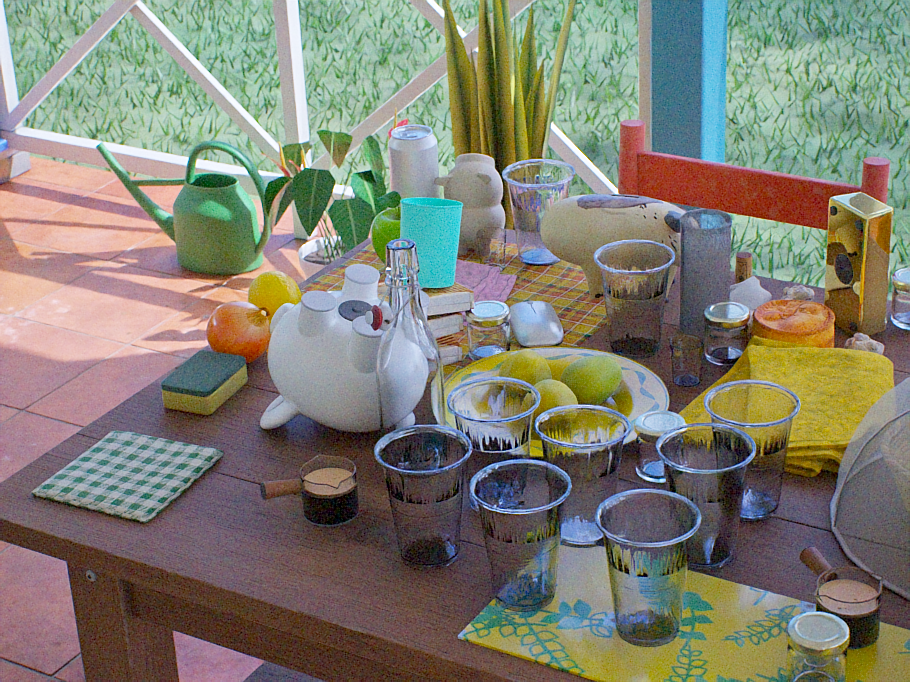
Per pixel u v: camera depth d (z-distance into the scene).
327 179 3.883
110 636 2.058
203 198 4.315
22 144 4.899
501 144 3.777
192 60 4.520
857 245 2.222
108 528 1.963
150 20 4.531
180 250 4.403
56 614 3.161
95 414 3.789
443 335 2.247
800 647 1.623
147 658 2.084
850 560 1.846
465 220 2.511
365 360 2.025
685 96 3.802
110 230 4.645
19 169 5.003
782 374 2.129
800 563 1.845
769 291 2.401
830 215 2.258
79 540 1.945
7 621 3.149
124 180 4.444
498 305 2.258
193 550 1.917
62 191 4.895
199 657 3.033
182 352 4.021
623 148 2.545
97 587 2.035
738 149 4.928
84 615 2.067
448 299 2.231
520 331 2.288
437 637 1.762
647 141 3.935
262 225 4.632
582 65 5.604
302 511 1.975
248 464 2.069
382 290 2.284
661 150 3.881
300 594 1.837
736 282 2.401
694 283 2.264
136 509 1.981
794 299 2.336
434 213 2.229
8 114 4.882
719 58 3.814
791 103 5.265
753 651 1.715
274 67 5.719
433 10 4.102
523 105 3.694
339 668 1.906
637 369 2.181
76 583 2.051
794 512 1.929
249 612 1.848
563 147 4.074
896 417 1.833
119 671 2.075
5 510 2.005
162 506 1.990
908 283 2.260
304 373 2.049
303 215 3.890
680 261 2.278
